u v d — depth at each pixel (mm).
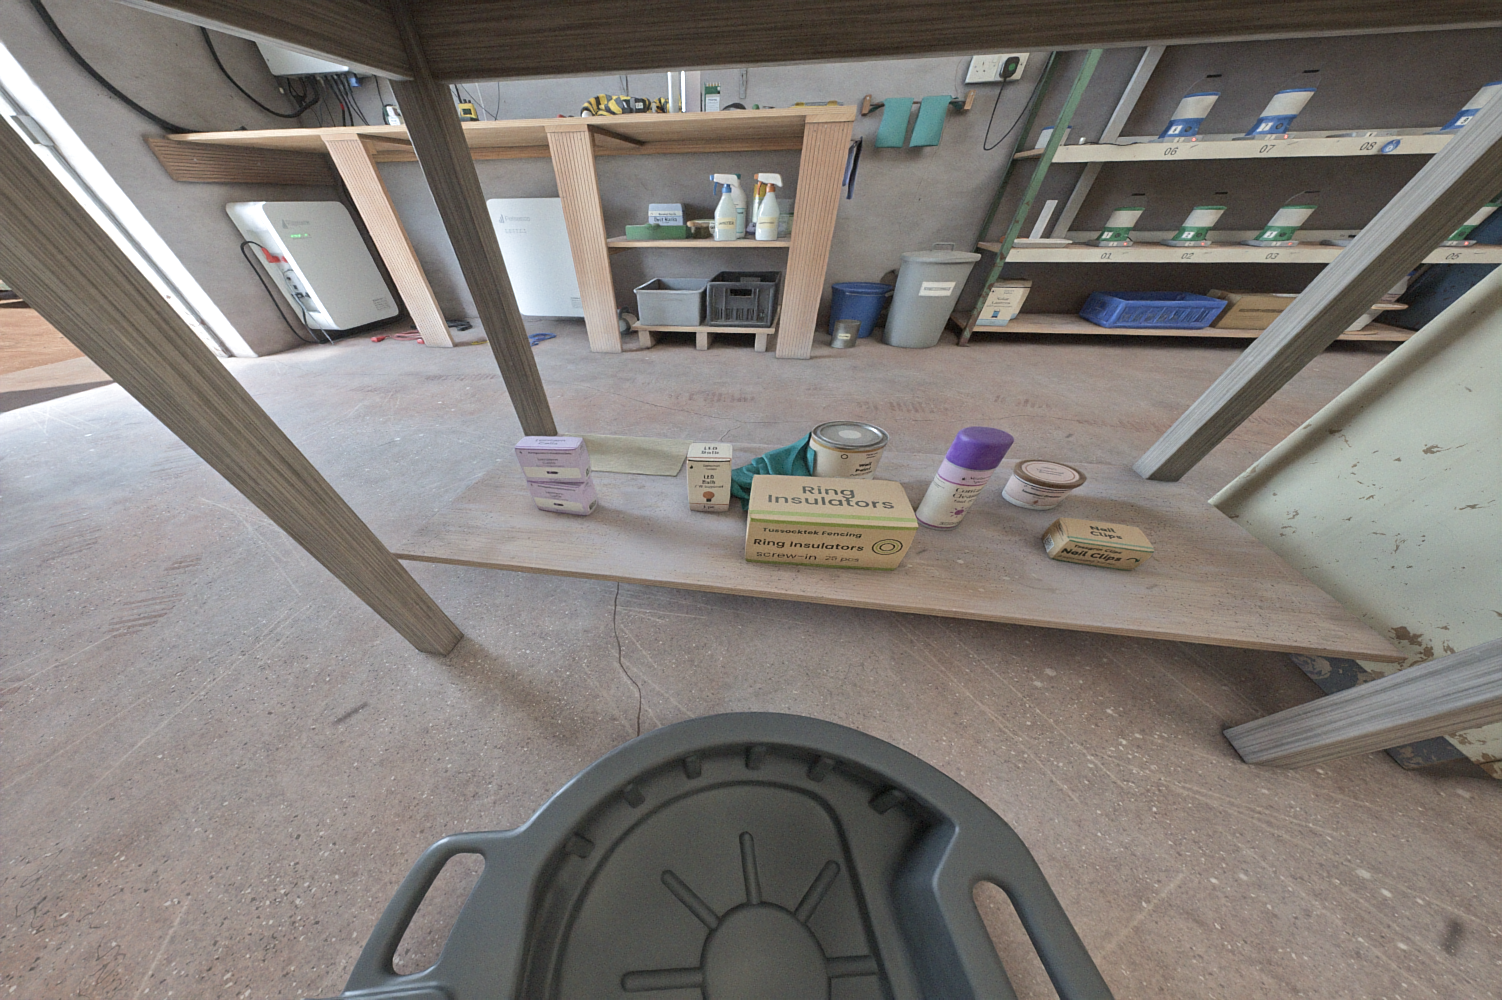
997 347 2056
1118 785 532
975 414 1433
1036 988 397
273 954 421
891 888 425
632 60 478
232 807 524
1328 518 634
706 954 412
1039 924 327
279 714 620
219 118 1818
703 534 650
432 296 2006
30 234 264
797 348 1918
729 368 1857
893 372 1787
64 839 500
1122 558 561
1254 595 538
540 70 495
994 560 595
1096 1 404
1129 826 497
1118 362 1855
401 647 711
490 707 624
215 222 1854
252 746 583
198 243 1812
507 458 850
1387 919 431
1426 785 528
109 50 1516
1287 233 1673
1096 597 539
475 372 1855
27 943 430
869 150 1872
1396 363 588
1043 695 629
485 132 1605
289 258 1970
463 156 577
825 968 403
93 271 290
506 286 701
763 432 1345
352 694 644
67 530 981
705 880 462
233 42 1824
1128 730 586
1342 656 480
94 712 626
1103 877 461
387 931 329
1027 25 420
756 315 1936
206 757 573
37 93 1402
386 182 2240
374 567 537
